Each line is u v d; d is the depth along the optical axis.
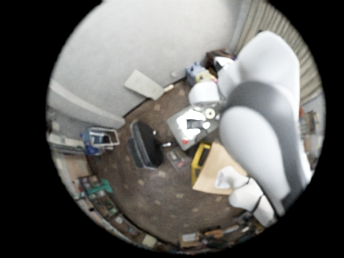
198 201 0.965
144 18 0.322
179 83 1.667
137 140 0.466
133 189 1.035
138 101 1.411
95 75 0.465
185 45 0.918
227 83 0.150
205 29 0.737
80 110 0.444
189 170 1.188
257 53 0.061
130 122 1.470
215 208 0.856
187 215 0.825
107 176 1.067
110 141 1.331
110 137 1.385
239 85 0.063
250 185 0.214
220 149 0.584
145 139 0.545
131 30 0.374
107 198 0.700
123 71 0.741
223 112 0.071
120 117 1.378
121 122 1.353
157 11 0.301
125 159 1.247
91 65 0.337
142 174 1.165
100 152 0.953
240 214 0.618
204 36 0.865
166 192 1.054
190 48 1.009
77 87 0.309
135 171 1.179
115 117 1.203
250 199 0.134
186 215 0.825
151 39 0.607
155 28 0.499
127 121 1.479
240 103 0.052
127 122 1.473
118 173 1.136
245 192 0.185
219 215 0.746
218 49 1.192
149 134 0.687
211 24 0.659
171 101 1.553
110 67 0.563
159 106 1.536
